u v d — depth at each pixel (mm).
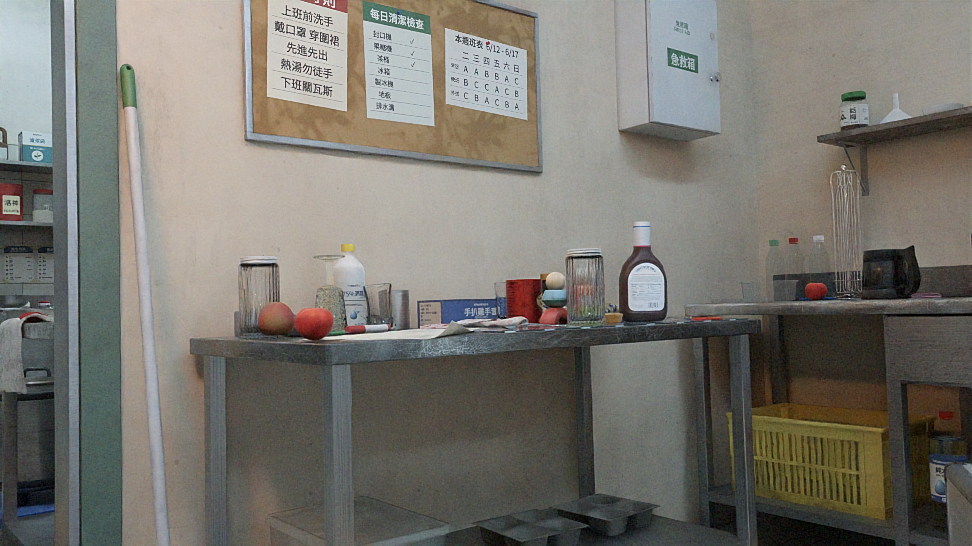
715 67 2754
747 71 3141
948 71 2611
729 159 3040
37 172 4790
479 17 2287
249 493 1817
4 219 4550
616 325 1694
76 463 1595
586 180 2549
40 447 2816
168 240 1730
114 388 1635
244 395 1819
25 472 2795
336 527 1266
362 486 1997
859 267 2832
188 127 1769
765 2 3121
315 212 1951
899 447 2203
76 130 1624
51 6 1713
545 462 2384
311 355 1280
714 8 2765
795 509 2443
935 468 2183
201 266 1772
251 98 1843
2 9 4752
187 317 1748
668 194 2803
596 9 2614
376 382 2035
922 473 2468
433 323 1994
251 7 1860
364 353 1287
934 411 2641
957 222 2588
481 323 1816
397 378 2075
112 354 1636
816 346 2955
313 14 1957
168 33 1752
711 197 2959
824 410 2795
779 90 3073
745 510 1962
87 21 1636
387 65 2084
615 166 2638
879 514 2319
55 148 1688
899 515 2204
